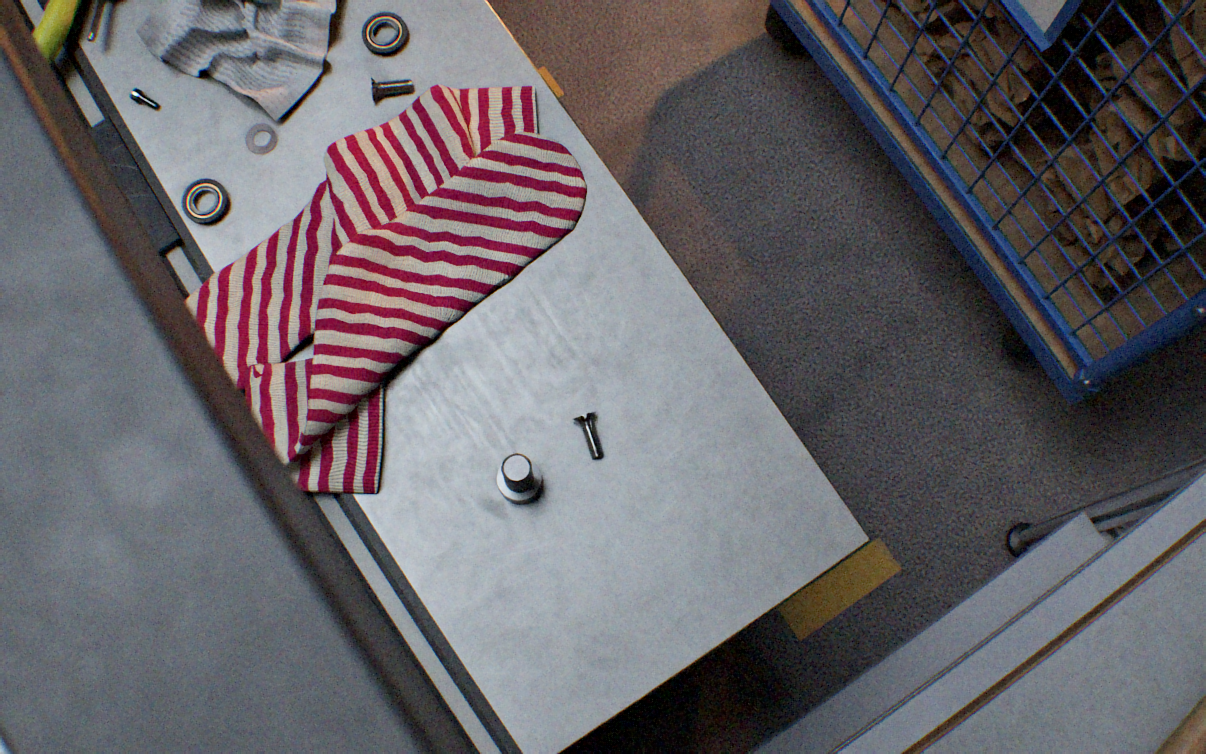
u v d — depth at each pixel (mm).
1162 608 867
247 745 277
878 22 1482
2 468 287
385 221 988
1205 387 1831
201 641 281
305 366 970
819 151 1883
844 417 1809
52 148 303
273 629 282
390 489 971
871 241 1859
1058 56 1393
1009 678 864
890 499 1788
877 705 1455
